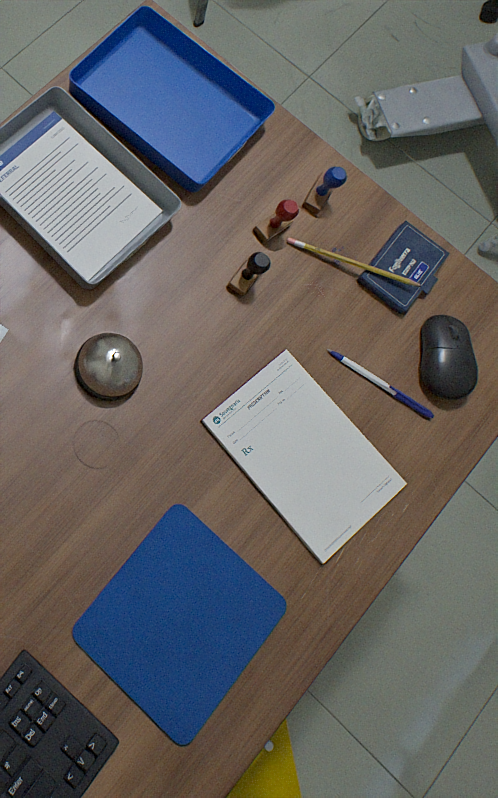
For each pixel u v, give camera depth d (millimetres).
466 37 2017
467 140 1911
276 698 792
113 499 851
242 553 838
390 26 2018
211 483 862
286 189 991
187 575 824
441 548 1580
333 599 827
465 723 1474
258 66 1957
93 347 867
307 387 896
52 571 823
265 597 821
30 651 796
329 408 889
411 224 982
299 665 804
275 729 783
